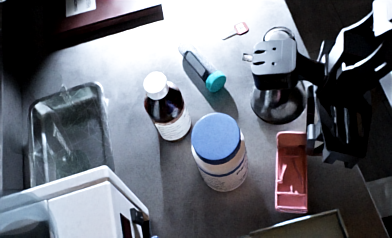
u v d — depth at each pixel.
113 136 0.668
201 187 0.603
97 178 0.444
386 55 0.366
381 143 1.520
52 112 0.707
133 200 0.524
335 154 0.418
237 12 0.732
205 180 0.582
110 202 0.431
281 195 0.574
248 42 0.699
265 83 0.432
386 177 1.327
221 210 0.583
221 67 0.688
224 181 0.554
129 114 0.681
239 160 0.525
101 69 0.733
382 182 1.322
